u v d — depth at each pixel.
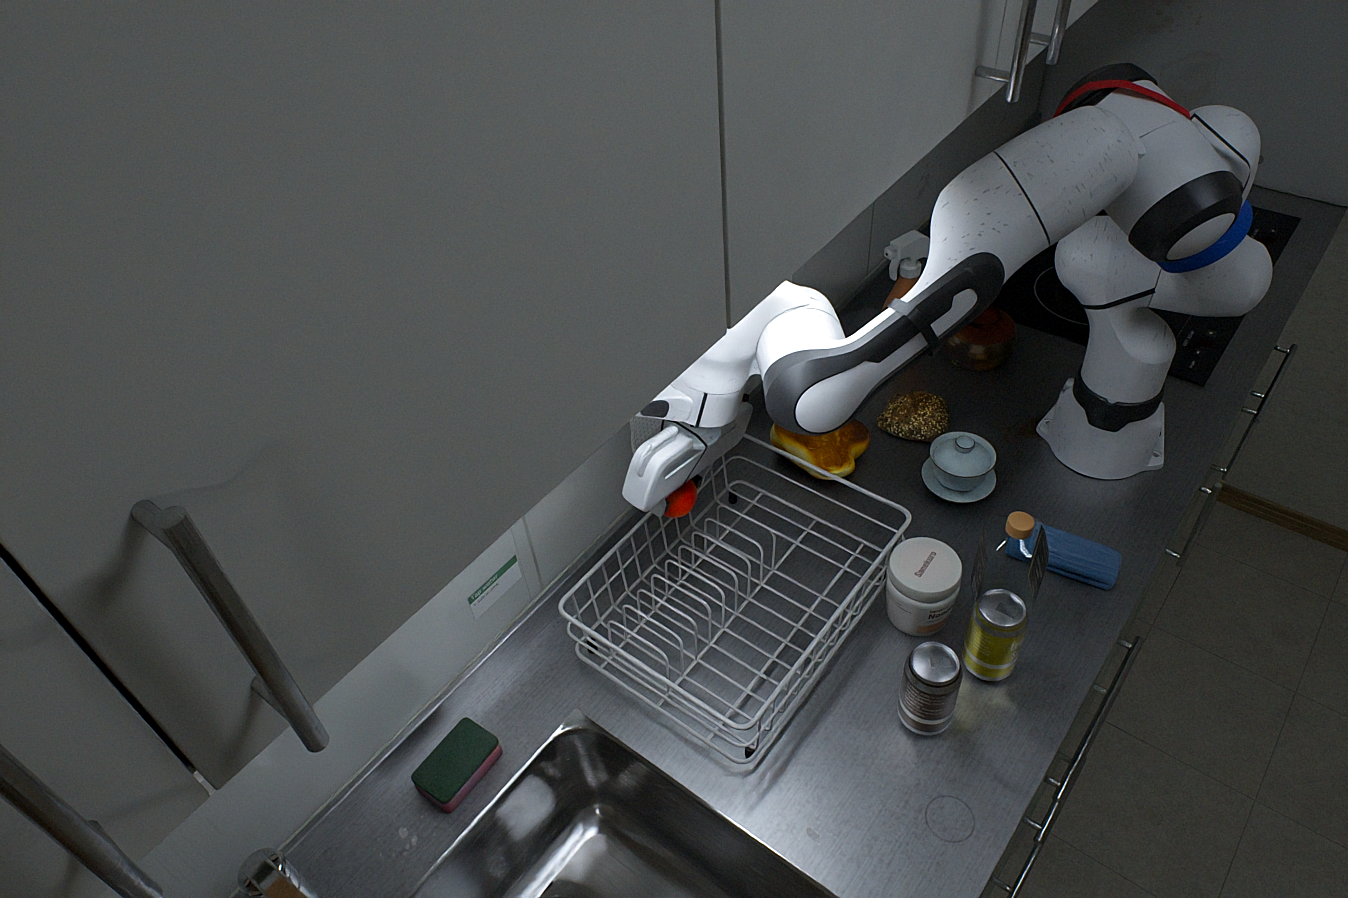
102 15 0.306
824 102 0.697
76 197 0.322
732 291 0.699
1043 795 1.971
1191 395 1.559
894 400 1.575
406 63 0.403
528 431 0.571
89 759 0.415
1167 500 1.407
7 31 0.288
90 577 0.381
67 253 0.326
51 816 0.359
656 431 1.272
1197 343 1.642
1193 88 1.950
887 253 1.515
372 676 1.096
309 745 0.463
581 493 1.295
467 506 0.553
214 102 0.346
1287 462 2.306
